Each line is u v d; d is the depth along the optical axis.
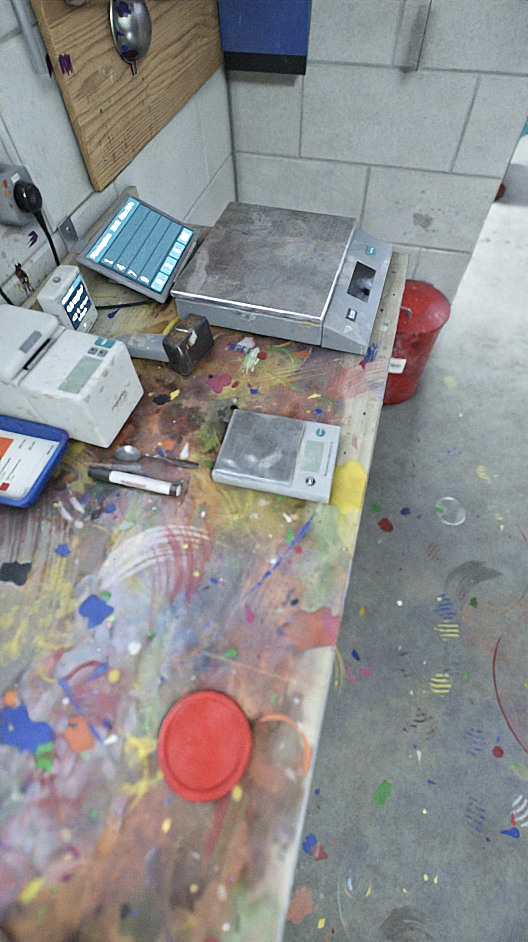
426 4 1.103
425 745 1.206
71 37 0.715
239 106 1.401
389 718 1.243
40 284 0.802
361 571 1.475
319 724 0.474
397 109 1.293
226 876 0.408
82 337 0.643
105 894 0.404
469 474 1.666
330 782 1.167
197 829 0.427
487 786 1.153
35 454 0.667
